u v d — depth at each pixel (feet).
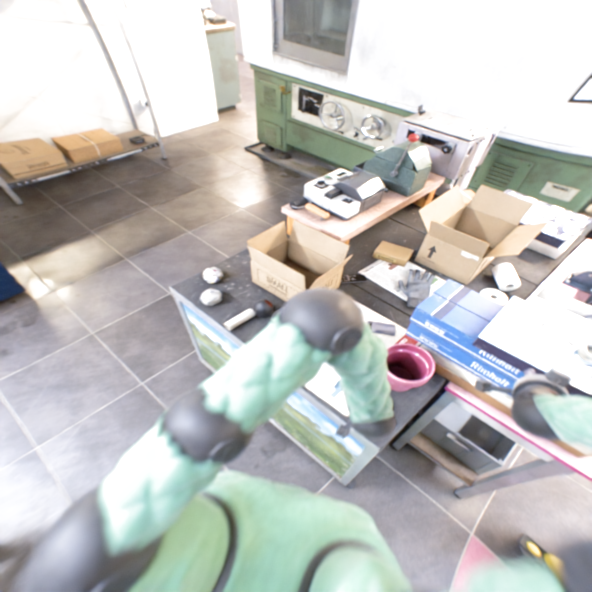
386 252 4.805
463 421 5.270
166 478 1.285
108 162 11.575
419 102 7.724
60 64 10.104
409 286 4.506
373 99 8.351
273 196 10.413
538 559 4.541
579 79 6.155
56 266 8.206
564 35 6.084
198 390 1.421
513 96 6.655
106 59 10.366
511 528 4.954
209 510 1.778
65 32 9.945
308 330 1.340
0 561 4.757
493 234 4.968
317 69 8.855
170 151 12.182
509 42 6.403
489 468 4.504
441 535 4.838
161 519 1.328
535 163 7.135
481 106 7.026
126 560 1.332
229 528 1.838
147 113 12.086
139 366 6.474
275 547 1.849
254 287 4.500
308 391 3.539
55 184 10.592
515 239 4.305
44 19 9.668
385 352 1.686
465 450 4.640
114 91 11.091
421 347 3.637
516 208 4.643
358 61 8.077
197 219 9.562
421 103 7.709
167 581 1.490
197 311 4.306
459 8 6.618
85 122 11.072
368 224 4.706
